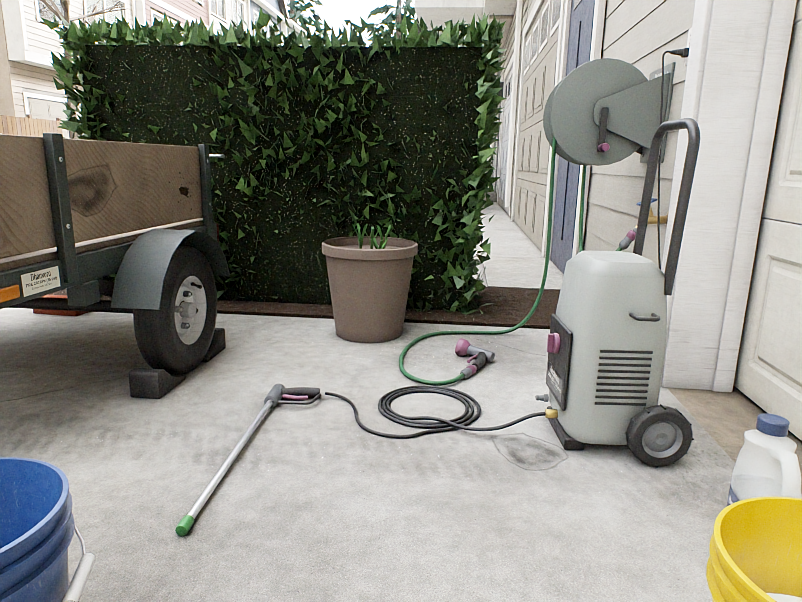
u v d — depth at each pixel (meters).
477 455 1.372
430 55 2.420
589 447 1.424
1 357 1.956
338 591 0.928
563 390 1.381
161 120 2.591
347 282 2.131
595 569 0.992
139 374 1.636
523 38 6.631
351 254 2.074
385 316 2.178
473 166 2.507
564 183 3.645
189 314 1.810
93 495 1.174
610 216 2.594
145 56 2.533
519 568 0.990
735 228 1.694
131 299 1.584
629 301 1.288
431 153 2.512
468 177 2.480
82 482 1.220
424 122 2.485
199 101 2.555
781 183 1.598
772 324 1.608
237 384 1.770
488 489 1.229
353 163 2.542
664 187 1.917
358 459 1.341
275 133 2.504
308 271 2.688
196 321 1.926
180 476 1.252
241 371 1.879
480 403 1.671
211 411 1.577
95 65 2.563
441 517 1.128
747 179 1.648
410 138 2.506
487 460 1.350
